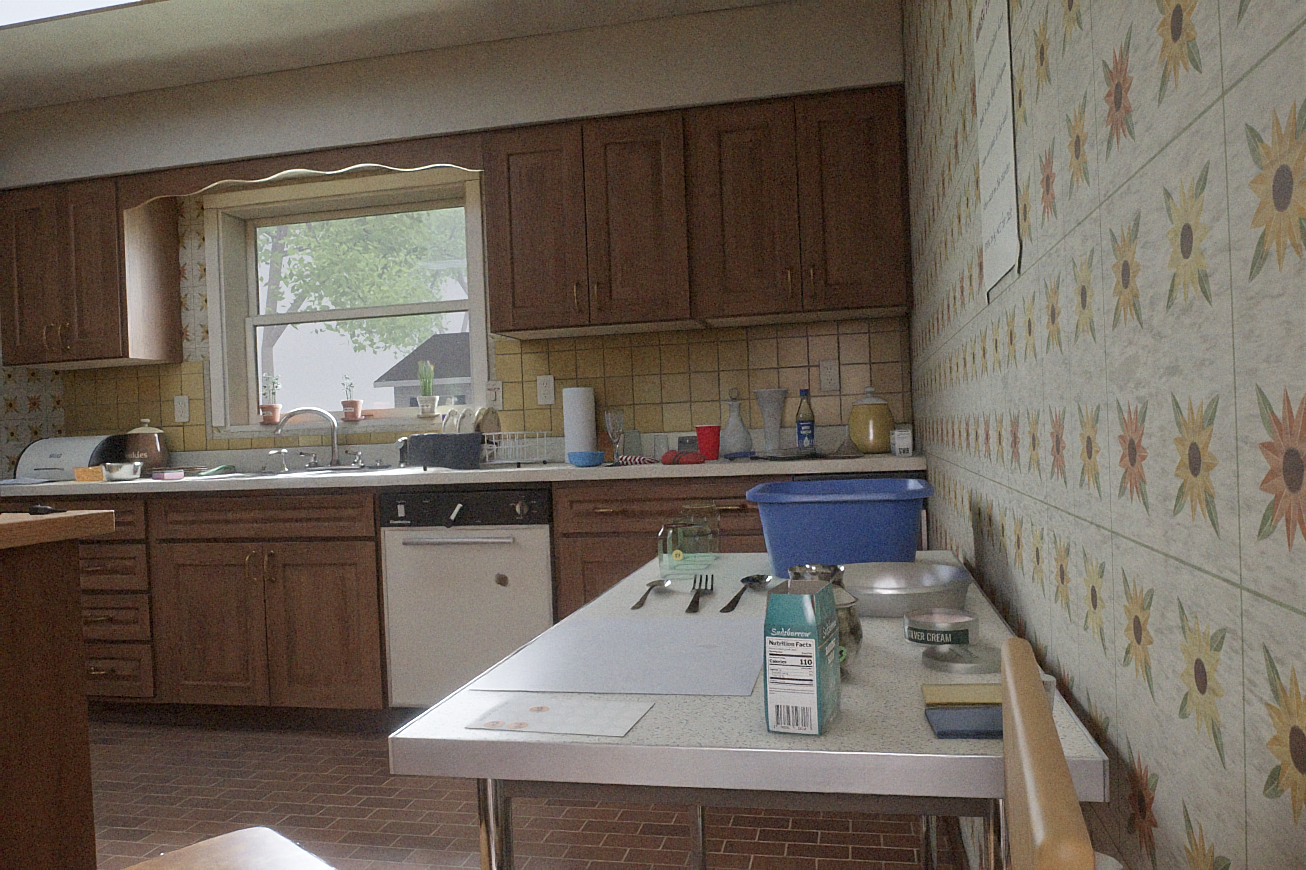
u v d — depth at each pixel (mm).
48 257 3772
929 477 2698
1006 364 1257
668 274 3232
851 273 3104
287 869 1102
